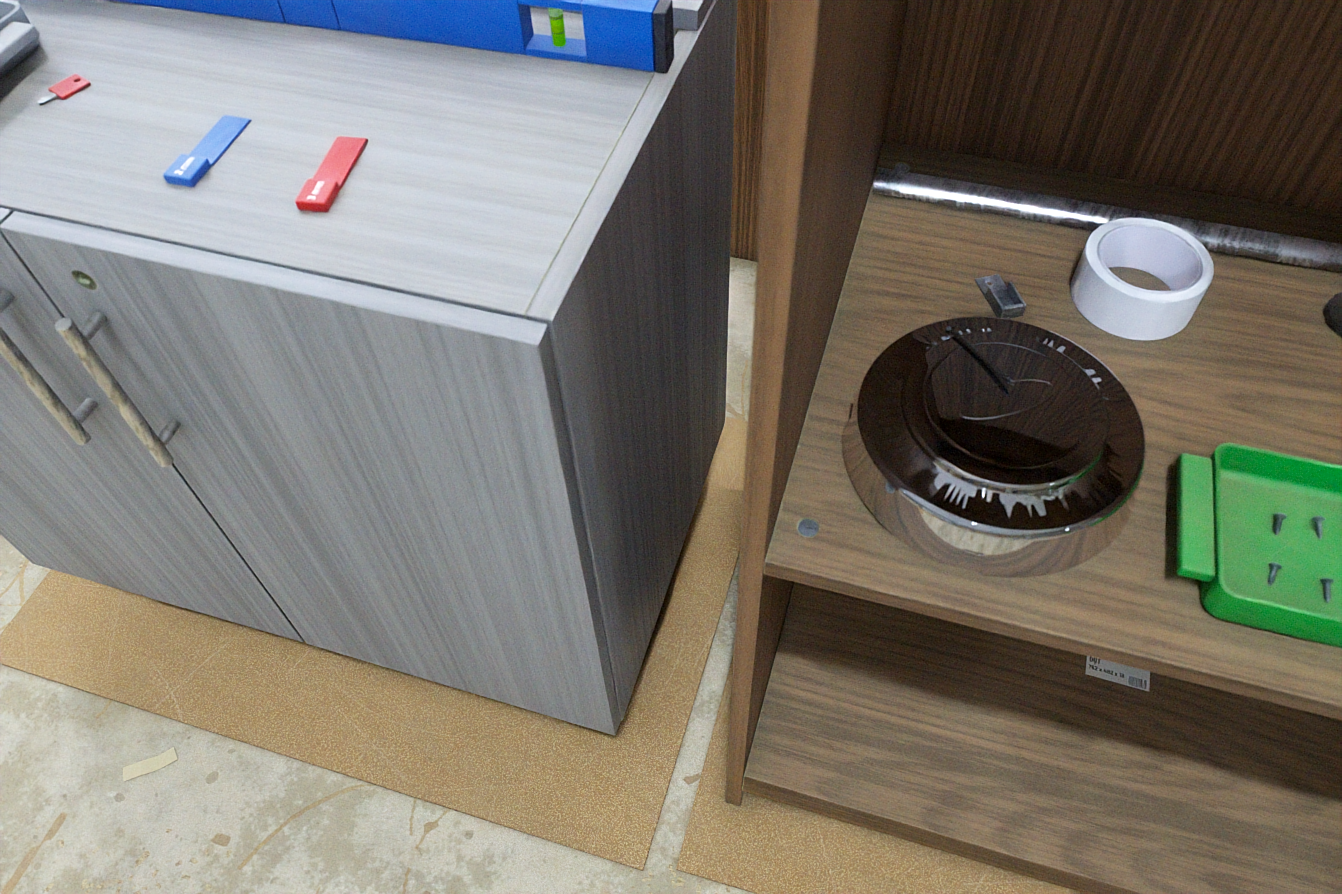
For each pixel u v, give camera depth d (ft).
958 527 2.196
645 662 4.195
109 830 3.852
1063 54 2.855
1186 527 2.220
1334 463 2.435
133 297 2.270
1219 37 2.692
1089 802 3.437
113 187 2.270
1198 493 2.273
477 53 2.559
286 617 3.762
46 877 3.754
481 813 3.837
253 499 2.968
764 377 1.797
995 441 2.245
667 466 3.459
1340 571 2.238
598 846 3.751
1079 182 3.097
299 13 2.627
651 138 2.373
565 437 2.260
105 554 3.797
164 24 2.686
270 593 3.588
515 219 2.165
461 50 2.570
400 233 2.148
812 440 2.521
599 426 2.493
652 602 3.764
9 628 4.374
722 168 3.243
